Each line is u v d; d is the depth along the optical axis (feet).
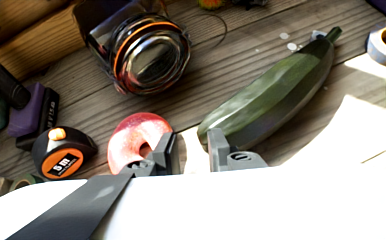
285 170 0.173
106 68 0.892
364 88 0.828
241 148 0.751
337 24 0.980
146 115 0.919
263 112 0.711
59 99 1.200
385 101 0.786
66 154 0.850
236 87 0.967
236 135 0.718
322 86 0.876
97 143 1.018
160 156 0.306
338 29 0.865
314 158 0.775
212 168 0.336
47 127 1.054
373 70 0.847
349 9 1.000
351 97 0.828
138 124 0.902
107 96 1.117
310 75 0.741
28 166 1.067
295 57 0.779
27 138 1.013
